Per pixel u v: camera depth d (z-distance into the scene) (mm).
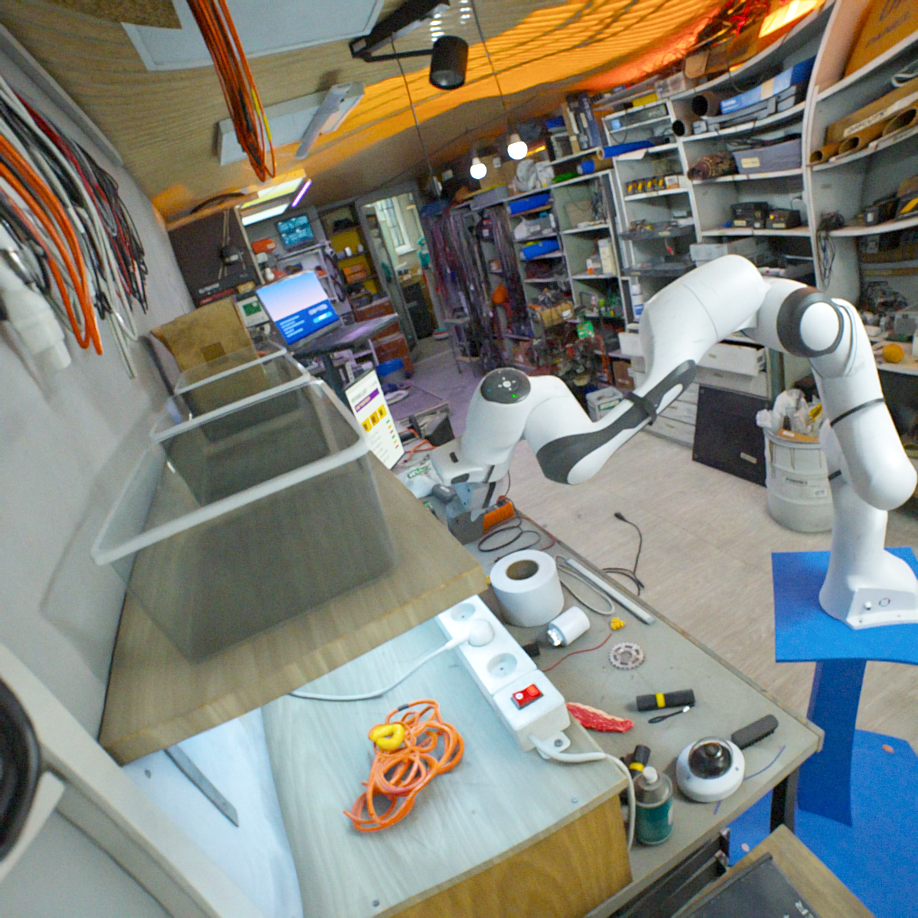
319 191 5155
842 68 2059
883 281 2329
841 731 1123
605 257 3829
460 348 6441
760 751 787
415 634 847
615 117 3116
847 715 1093
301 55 1459
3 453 359
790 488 2311
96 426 626
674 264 3482
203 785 430
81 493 498
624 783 546
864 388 764
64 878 271
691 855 1135
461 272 5676
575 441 737
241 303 3027
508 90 2908
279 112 1883
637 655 1060
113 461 646
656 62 2807
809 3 2170
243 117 688
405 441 2554
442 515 1796
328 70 1684
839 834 1260
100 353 458
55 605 350
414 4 1318
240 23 1101
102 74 1282
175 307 2178
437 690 732
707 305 721
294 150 2909
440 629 841
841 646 915
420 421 3311
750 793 728
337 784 634
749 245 2750
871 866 1220
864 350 744
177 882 317
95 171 701
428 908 501
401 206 9728
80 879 277
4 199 341
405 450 2447
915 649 854
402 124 3159
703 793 736
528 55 2173
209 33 661
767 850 655
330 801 613
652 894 1113
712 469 3063
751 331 799
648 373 741
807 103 2059
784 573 1146
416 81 2215
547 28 1833
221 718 338
